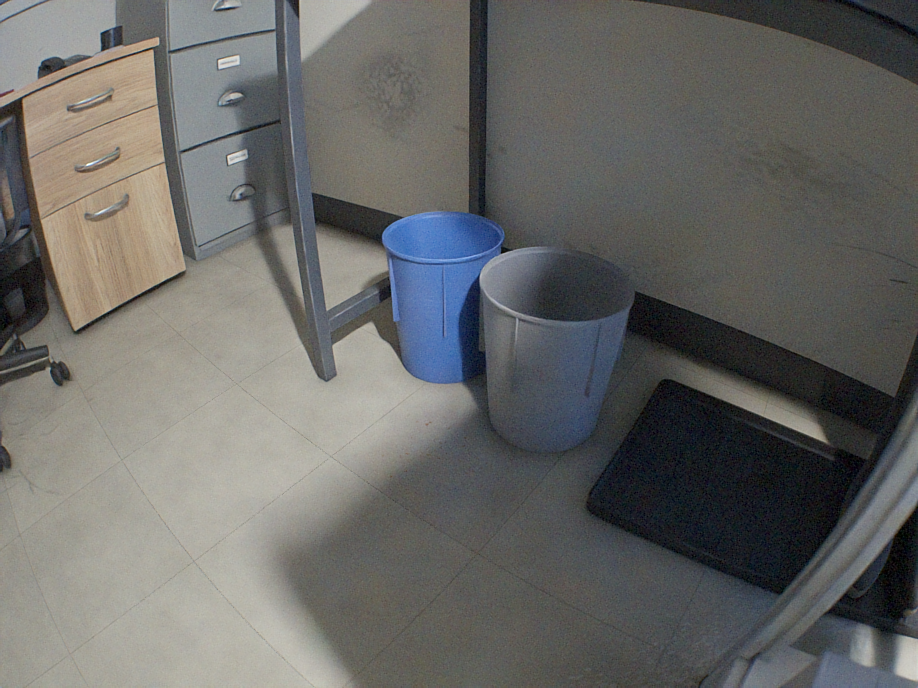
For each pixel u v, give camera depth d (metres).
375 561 0.690
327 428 0.914
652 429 0.904
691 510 0.746
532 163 1.138
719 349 1.048
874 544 0.271
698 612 0.597
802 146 0.748
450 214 1.035
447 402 0.977
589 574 0.670
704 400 0.949
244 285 1.354
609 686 0.521
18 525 0.620
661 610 0.609
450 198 1.332
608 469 0.804
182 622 0.563
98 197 1.056
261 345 1.122
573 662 0.556
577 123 1.023
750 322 0.976
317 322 0.944
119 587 0.585
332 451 0.867
